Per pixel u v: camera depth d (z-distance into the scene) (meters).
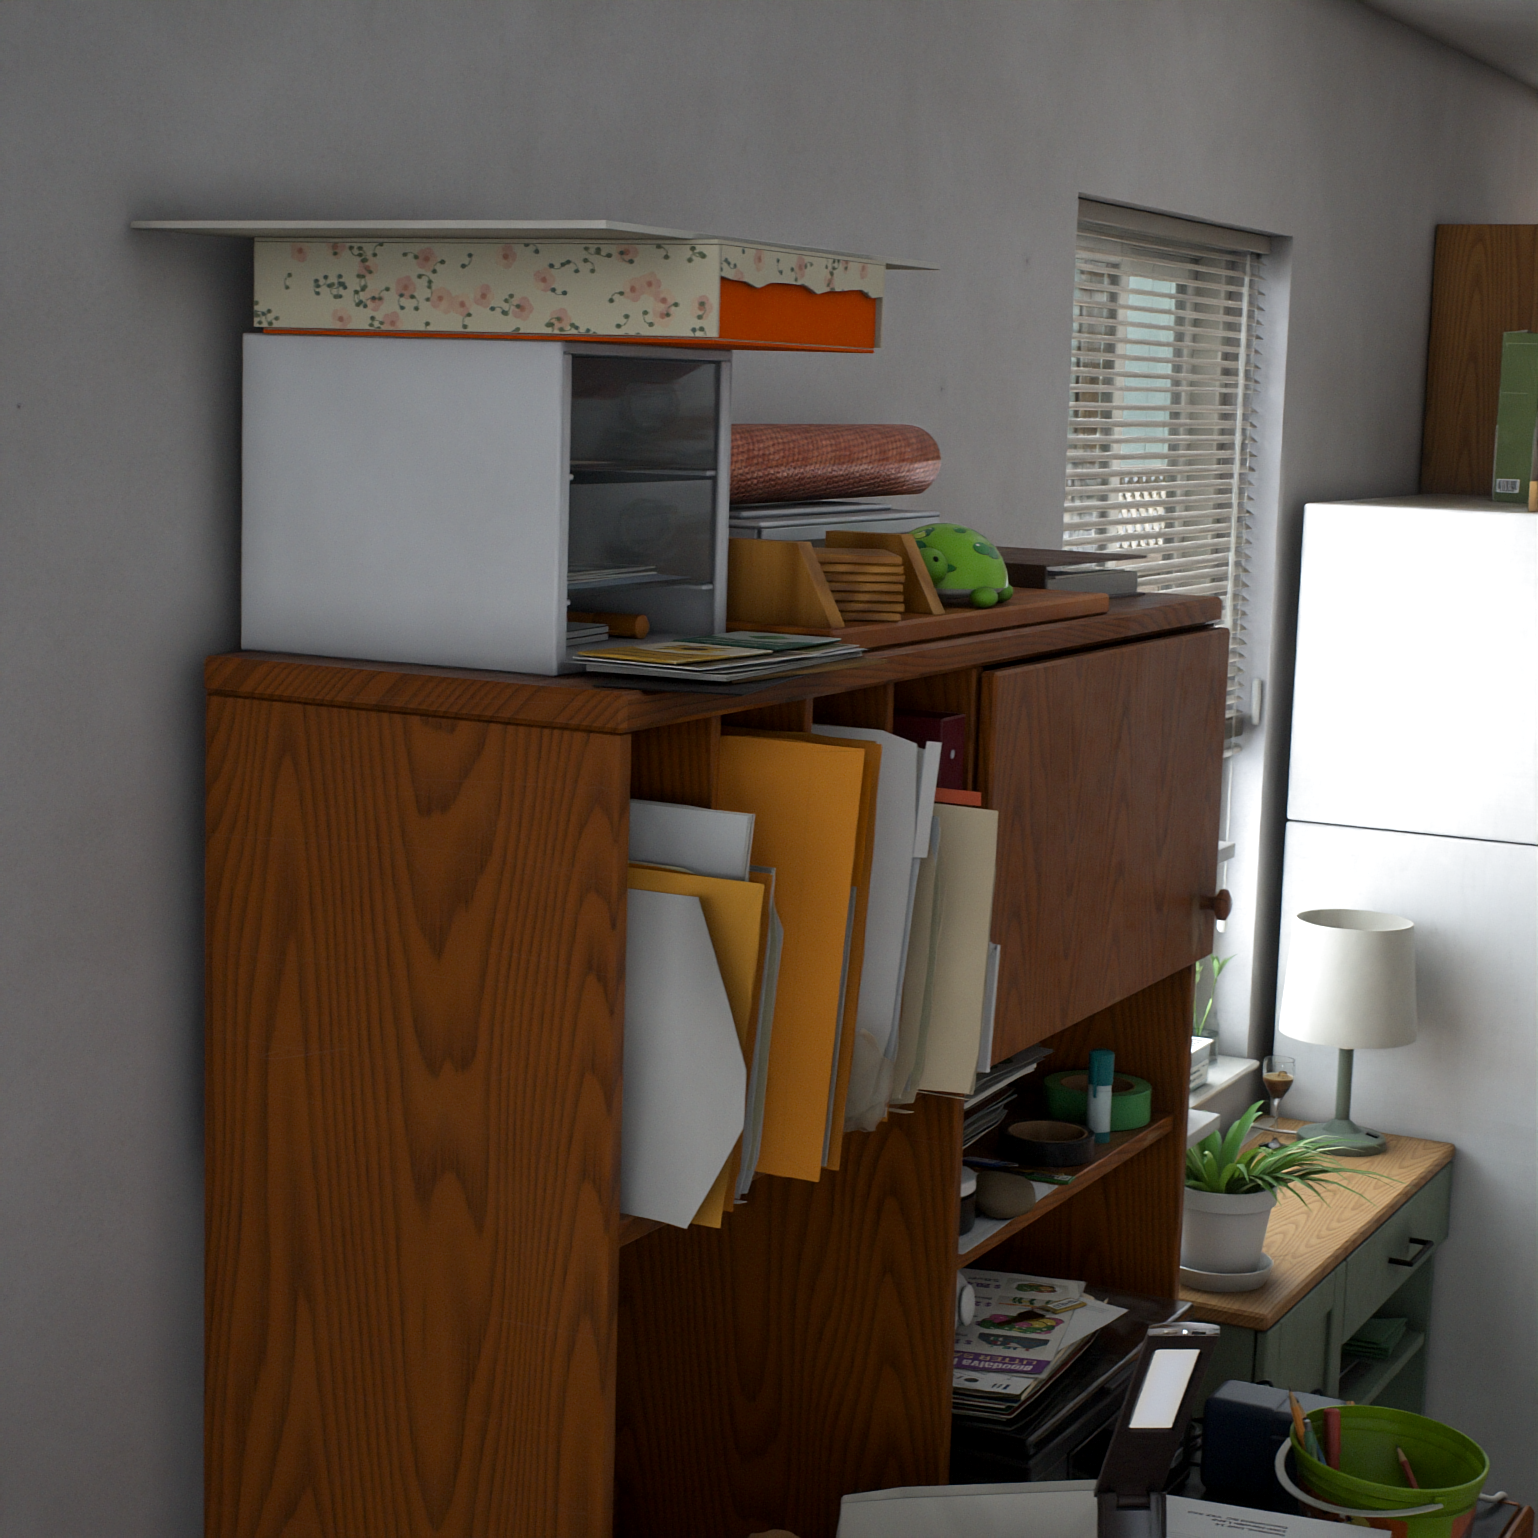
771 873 1.878
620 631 2.028
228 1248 1.966
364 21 2.046
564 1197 1.827
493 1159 1.850
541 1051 1.823
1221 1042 4.260
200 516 1.932
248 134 1.940
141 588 1.884
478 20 2.176
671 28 2.439
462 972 1.846
